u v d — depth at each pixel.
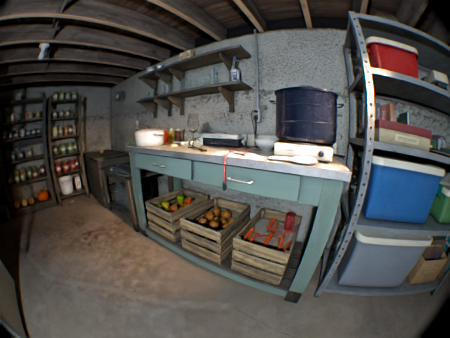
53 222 1.294
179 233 1.258
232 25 1.240
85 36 0.866
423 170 0.358
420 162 0.512
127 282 0.857
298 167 0.612
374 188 0.568
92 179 2.095
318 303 0.661
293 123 0.709
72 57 1.067
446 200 0.250
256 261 0.844
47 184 1.730
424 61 0.301
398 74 0.349
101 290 0.717
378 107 0.613
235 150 1.011
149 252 1.220
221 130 1.460
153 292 0.820
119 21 0.802
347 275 0.642
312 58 0.933
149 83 1.714
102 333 0.407
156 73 1.486
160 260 1.143
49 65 1.050
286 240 0.941
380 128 0.490
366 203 0.629
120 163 2.027
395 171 0.482
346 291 0.605
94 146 2.450
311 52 0.922
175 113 1.719
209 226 1.193
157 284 0.896
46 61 0.991
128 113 2.260
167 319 0.632
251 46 1.152
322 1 0.628
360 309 0.476
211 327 0.604
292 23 0.996
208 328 0.596
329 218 0.588
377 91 0.672
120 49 1.223
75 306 0.500
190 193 1.650
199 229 1.035
